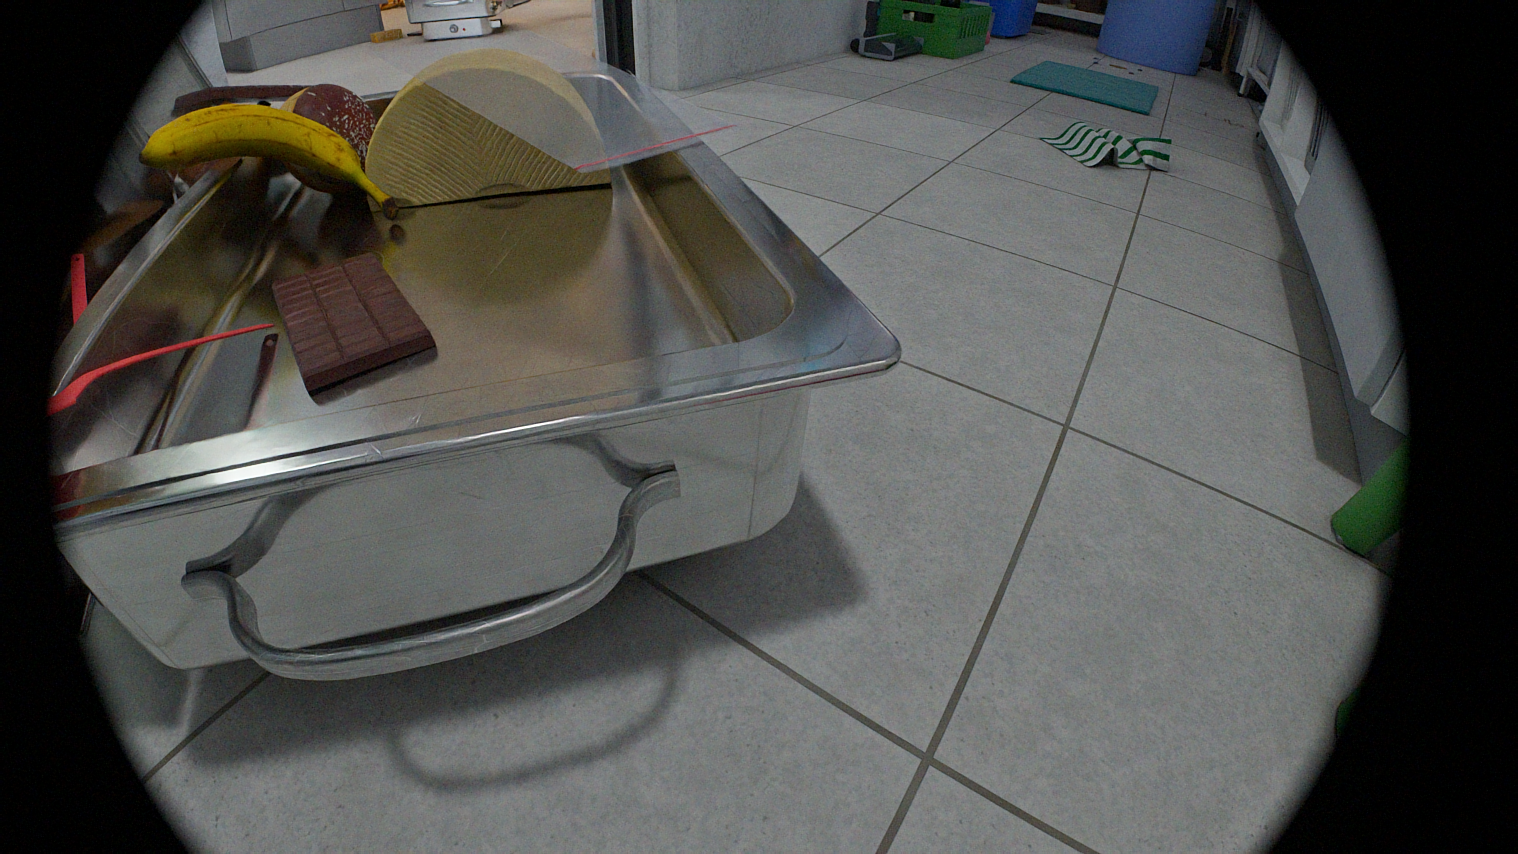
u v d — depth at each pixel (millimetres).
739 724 284
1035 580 349
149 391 253
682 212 377
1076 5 2802
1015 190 858
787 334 213
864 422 453
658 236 420
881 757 273
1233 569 353
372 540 202
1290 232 835
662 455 220
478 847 238
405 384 289
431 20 1895
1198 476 416
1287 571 350
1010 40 2321
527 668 302
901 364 511
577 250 403
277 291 336
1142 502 396
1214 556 361
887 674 304
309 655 164
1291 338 578
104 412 216
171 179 463
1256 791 249
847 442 436
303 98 422
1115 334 562
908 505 391
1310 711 277
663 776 265
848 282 620
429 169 447
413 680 293
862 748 276
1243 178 1039
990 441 440
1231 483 411
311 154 401
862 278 627
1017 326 564
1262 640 314
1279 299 647
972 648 315
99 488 148
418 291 359
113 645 288
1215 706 286
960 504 393
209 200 331
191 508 151
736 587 342
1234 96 1932
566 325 332
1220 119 1494
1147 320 586
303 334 301
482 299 352
